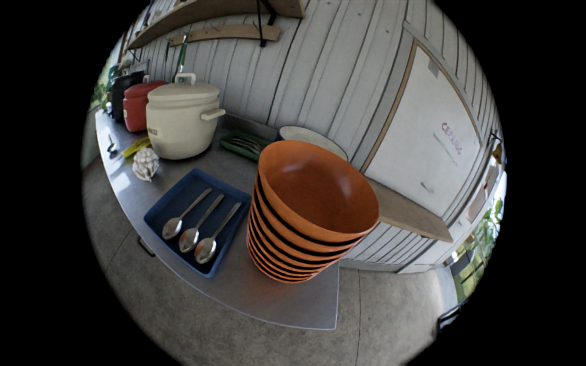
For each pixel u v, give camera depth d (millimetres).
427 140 478
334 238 98
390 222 439
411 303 734
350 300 859
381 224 796
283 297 193
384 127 524
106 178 532
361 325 628
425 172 558
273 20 366
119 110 277
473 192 435
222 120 626
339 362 314
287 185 211
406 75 375
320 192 226
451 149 434
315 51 436
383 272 1156
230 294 166
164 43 395
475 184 413
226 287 173
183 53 406
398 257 1001
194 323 372
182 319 341
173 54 454
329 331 597
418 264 1027
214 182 344
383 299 854
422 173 566
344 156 441
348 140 598
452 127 378
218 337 370
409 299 793
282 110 589
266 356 352
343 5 279
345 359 333
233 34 399
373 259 1044
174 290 485
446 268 1155
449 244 794
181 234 206
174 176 308
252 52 469
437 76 296
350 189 206
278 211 112
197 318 418
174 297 442
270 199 114
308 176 232
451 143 419
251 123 611
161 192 249
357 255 1029
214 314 510
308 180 231
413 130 484
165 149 298
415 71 345
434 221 569
